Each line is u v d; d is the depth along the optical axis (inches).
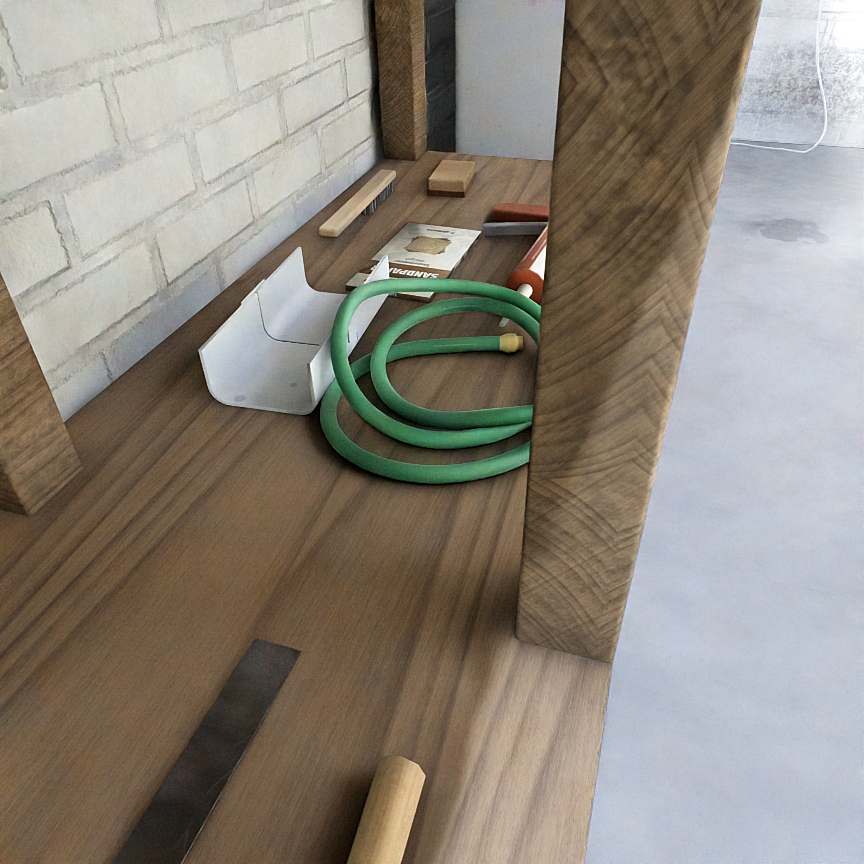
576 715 18.23
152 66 31.15
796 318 51.94
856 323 51.20
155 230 33.17
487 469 25.14
